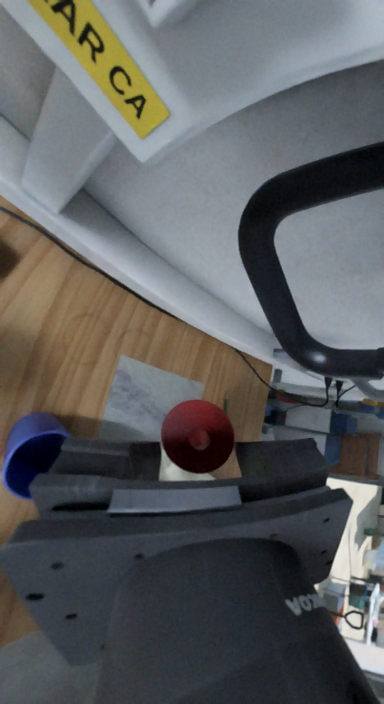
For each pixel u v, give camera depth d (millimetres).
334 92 94
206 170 133
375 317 323
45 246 150
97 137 64
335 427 1535
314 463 85
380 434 1969
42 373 137
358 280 245
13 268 114
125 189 139
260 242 116
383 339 403
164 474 263
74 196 121
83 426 172
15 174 70
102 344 227
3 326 102
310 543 59
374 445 1918
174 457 100
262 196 103
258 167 134
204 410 127
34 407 120
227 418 146
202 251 217
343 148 122
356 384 375
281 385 784
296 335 148
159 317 335
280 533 51
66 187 86
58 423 127
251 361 570
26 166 64
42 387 134
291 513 54
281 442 91
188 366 384
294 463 82
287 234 190
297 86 90
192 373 391
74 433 157
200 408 126
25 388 115
